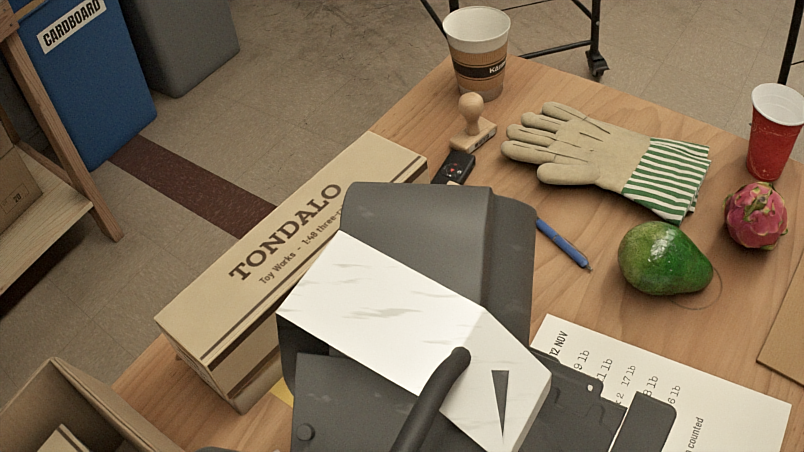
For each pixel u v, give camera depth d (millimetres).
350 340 149
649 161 783
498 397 151
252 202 2033
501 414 151
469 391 148
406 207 163
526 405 155
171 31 2276
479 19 914
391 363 147
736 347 641
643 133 862
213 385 626
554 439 254
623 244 676
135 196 2130
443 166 846
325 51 2521
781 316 649
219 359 593
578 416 254
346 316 152
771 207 645
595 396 258
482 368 151
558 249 756
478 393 149
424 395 122
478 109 832
